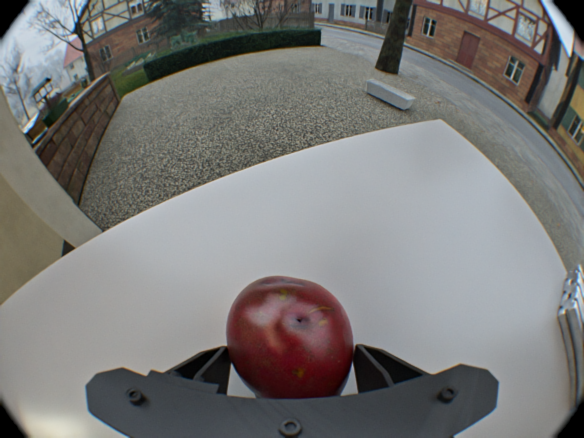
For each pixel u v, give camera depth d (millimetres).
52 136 910
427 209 205
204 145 1593
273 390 73
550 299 118
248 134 1652
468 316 137
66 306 134
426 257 173
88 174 1528
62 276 154
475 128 2019
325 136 1622
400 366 76
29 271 366
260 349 79
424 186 224
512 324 120
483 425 66
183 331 140
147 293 156
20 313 103
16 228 329
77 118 1350
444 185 227
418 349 128
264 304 92
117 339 128
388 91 1966
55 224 633
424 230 190
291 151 1507
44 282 144
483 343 118
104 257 173
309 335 83
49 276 150
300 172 234
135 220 200
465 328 131
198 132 1721
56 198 673
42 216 533
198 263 174
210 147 1571
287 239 187
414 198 213
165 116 2011
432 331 135
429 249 178
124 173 1466
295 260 176
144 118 2072
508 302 135
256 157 1475
